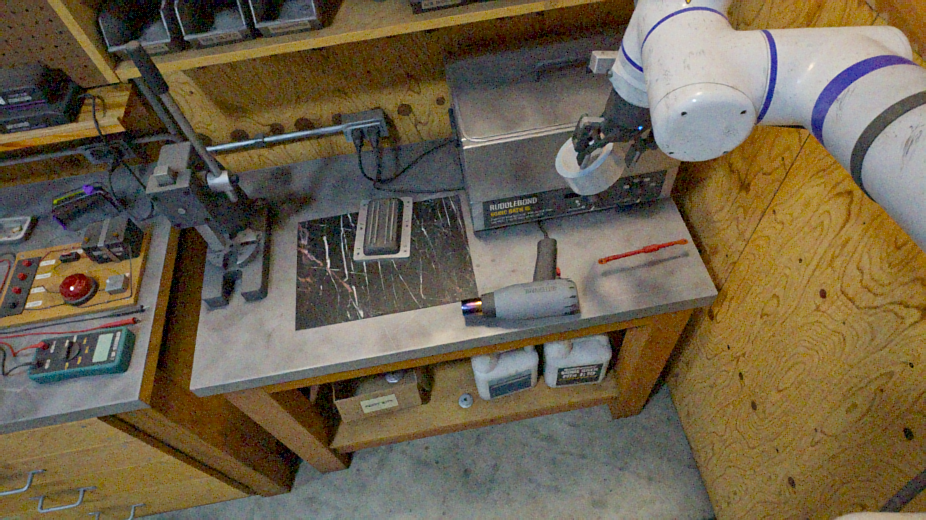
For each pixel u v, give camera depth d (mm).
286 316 1198
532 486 1740
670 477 1724
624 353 1545
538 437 1823
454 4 987
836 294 938
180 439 1271
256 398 1251
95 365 1036
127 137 1292
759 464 1317
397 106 1369
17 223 1289
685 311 1240
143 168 1373
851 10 799
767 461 1276
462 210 1326
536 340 1238
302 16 946
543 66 1098
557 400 1665
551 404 1659
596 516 1679
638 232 1252
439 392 1706
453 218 1310
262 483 1650
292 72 1246
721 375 1437
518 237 1269
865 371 901
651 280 1180
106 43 955
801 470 1141
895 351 829
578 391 1675
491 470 1776
